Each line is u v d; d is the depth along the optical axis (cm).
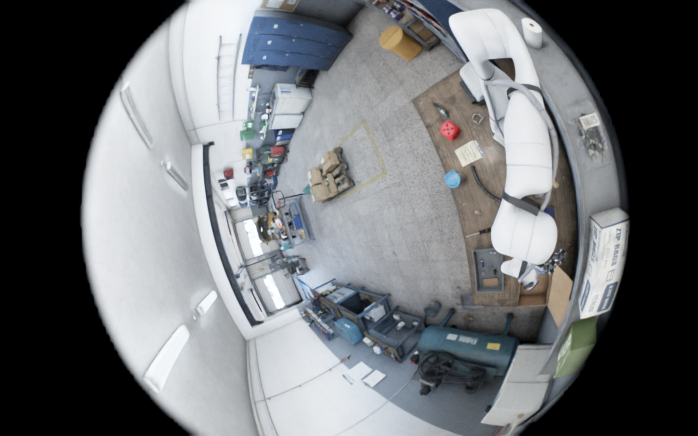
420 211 205.1
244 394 110.9
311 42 168.1
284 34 131.6
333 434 67.1
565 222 34.0
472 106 60.1
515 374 27.0
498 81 10.0
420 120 165.6
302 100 319.4
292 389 149.2
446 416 60.6
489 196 68.1
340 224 375.4
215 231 341.5
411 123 176.1
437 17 24.9
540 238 10.7
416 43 111.3
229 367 138.5
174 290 114.5
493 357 82.6
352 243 357.1
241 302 342.4
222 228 644.0
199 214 309.7
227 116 296.8
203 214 316.9
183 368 46.6
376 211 271.3
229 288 323.5
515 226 14.1
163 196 141.0
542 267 26.0
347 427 78.7
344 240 381.1
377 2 70.9
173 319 83.1
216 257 321.1
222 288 312.0
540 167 9.7
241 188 760.5
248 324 325.0
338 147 303.7
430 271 213.7
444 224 181.8
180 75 98.4
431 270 212.0
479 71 15.3
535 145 9.4
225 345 179.7
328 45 185.6
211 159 423.8
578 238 26.4
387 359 194.5
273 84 276.9
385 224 262.9
